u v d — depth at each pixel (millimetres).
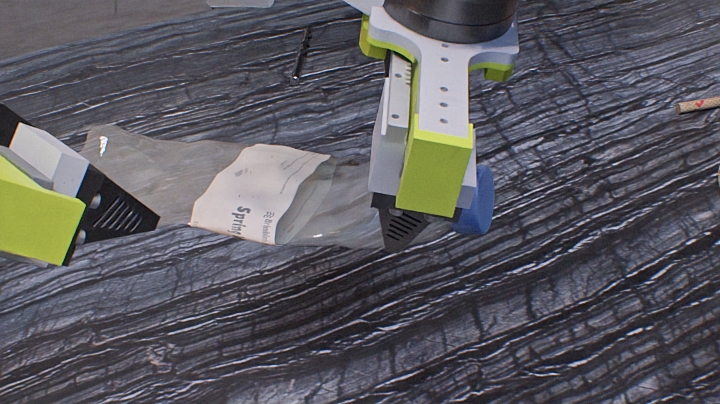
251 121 842
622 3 992
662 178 730
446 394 565
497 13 458
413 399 563
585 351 586
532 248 671
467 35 459
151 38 997
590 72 875
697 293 622
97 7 1202
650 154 758
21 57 982
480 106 837
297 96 874
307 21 1005
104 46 989
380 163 445
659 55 893
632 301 620
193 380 588
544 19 972
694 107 802
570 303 622
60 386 591
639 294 625
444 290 641
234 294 652
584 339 595
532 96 845
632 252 660
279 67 923
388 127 434
